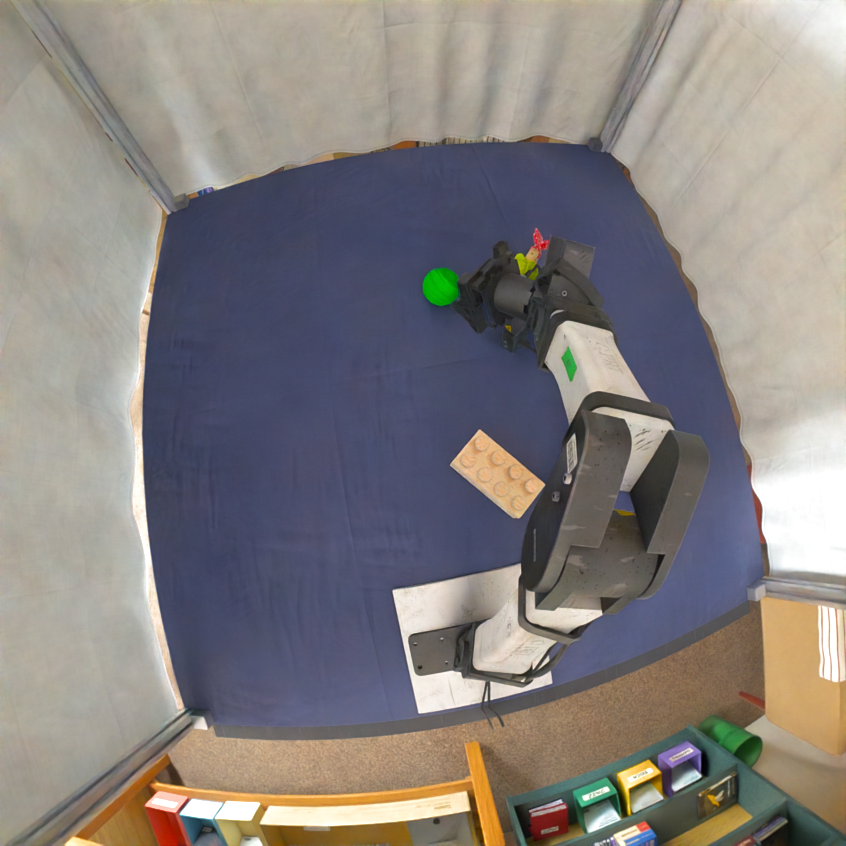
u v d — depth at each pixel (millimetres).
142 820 804
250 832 850
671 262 688
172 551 544
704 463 188
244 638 513
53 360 405
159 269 681
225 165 680
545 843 881
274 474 579
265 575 540
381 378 617
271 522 561
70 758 236
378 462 585
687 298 666
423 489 575
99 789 225
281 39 441
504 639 310
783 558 493
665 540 198
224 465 582
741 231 497
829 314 358
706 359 632
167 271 678
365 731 480
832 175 283
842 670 620
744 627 1204
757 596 492
